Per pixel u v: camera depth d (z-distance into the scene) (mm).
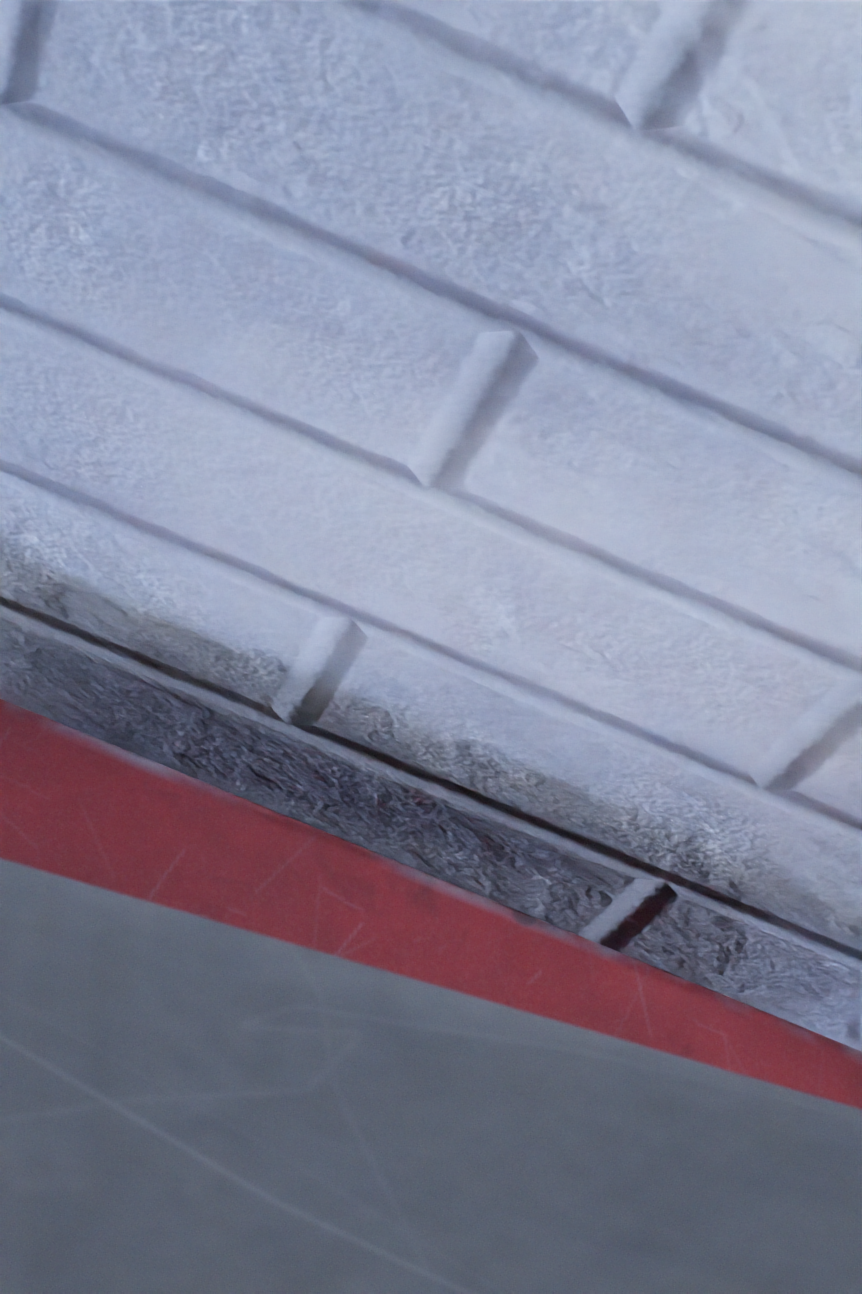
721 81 501
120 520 714
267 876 729
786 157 513
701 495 620
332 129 548
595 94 515
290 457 660
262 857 730
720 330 565
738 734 710
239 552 709
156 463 683
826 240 530
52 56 555
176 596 740
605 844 791
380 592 704
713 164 521
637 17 493
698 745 722
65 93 564
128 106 562
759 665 677
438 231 566
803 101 499
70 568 745
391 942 731
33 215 606
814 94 496
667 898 809
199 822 729
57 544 736
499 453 631
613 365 587
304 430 648
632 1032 738
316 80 536
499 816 796
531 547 662
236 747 811
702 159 521
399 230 570
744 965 833
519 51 511
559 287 569
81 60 553
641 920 828
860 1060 753
